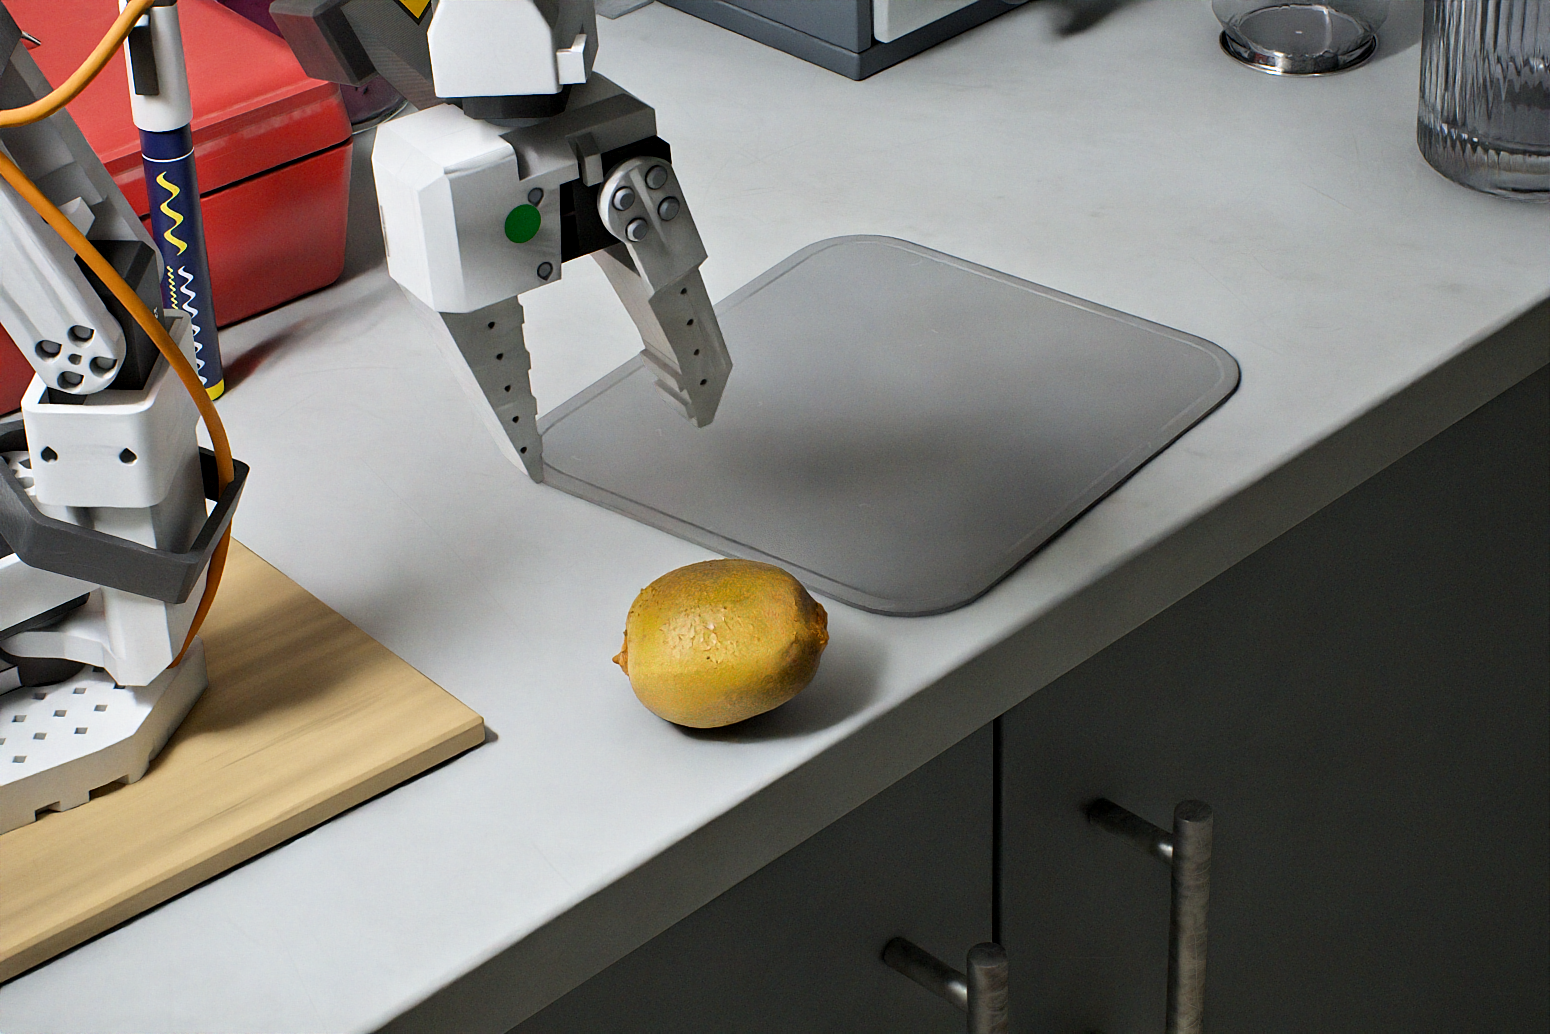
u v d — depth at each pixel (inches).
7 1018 34.80
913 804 41.32
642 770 37.93
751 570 38.06
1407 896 51.35
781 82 52.05
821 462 42.96
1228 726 45.87
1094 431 43.38
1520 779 52.60
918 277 46.79
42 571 36.95
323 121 45.67
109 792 37.26
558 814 37.32
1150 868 45.78
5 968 35.13
